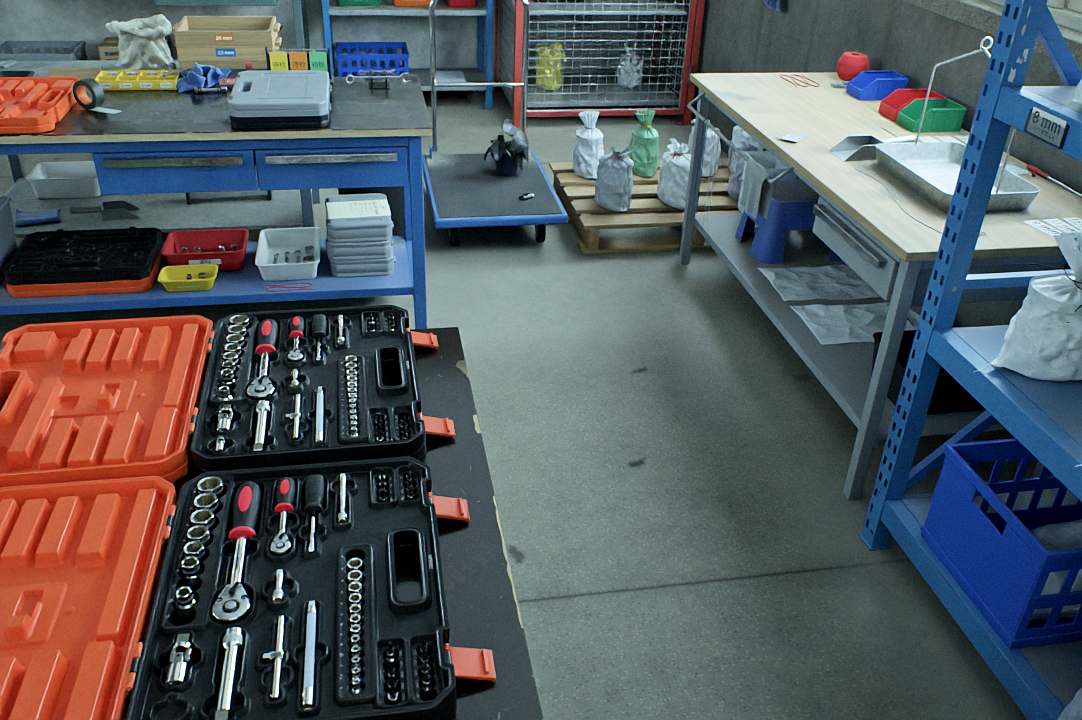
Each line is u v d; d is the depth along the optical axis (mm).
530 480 2602
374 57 5413
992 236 2268
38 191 3761
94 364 1558
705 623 2173
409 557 1245
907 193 2500
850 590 2283
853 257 2470
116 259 3152
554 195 4003
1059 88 1820
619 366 3142
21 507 1270
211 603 1111
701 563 2344
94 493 1286
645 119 4263
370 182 2915
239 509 1242
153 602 1134
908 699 2009
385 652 1071
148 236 3303
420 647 1079
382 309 1750
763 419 2903
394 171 2911
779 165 3756
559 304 3508
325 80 2957
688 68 5343
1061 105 1712
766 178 2818
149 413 1469
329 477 1332
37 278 3042
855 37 3689
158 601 1104
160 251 3301
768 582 2296
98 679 1004
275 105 2727
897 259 2264
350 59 5400
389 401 1503
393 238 3490
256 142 2790
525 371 3092
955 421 2571
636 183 4315
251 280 3228
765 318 3474
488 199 3927
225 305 3404
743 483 2626
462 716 1035
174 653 1045
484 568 1233
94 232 3314
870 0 3566
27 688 992
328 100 2875
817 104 3214
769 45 4463
